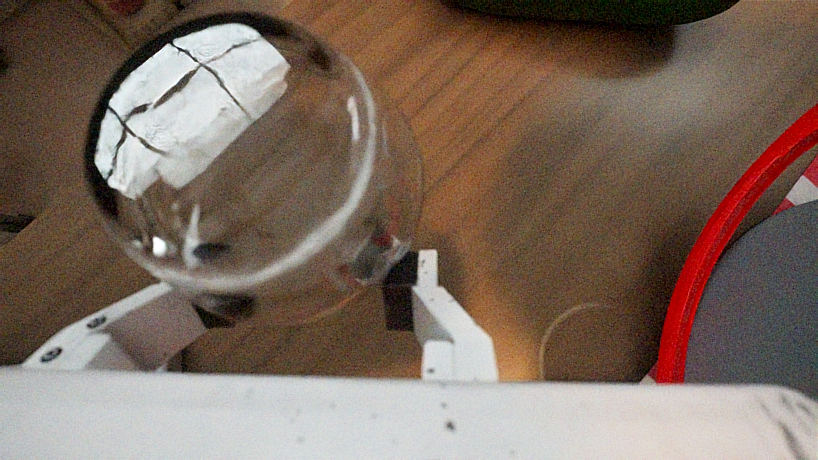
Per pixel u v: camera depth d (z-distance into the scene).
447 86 0.222
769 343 0.140
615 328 0.194
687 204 0.207
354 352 0.192
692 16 0.199
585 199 0.208
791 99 0.219
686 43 0.227
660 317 0.195
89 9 0.932
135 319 0.079
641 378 0.189
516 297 0.197
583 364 0.190
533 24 0.230
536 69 0.224
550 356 0.191
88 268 0.202
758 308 0.152
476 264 0.201
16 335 0.195
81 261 0.202
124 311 0.078
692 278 0.175
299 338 0.194
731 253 0.191
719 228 0.172
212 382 0.054
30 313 0.197
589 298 0.197
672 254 0.201
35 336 0.195
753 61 0.224
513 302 0.197
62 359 0.066
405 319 0.090
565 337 0.193
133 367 0.076
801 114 0.217
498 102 0.220
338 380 0.054
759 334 0.146
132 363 0.076
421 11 0.232
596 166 0.212
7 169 1.018
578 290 0.198
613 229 0.204
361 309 0.196
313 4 0.234
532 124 0.217
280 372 0.190
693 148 0.213
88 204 0.209
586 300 0.197
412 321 0.090
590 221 0.205
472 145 0.214
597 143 0.214
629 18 0.207
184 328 0.090
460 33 0.229
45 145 1.031
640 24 0.214
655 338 0.193
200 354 0.192
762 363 0.140
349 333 0.194
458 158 0.213
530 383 0.052
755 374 0.142
